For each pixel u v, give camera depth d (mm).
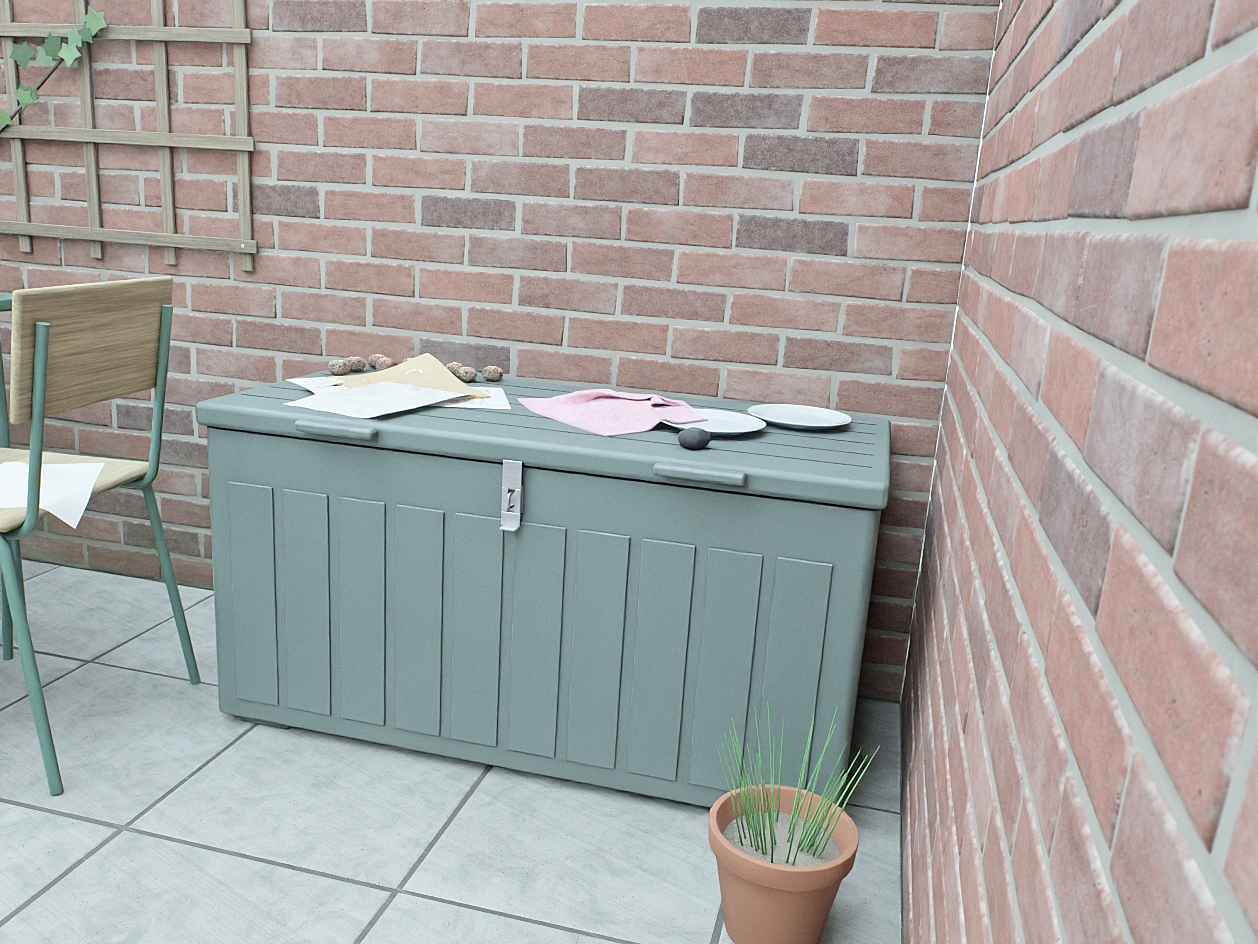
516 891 1490
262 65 2168
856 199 1942
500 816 1669
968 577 1200
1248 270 393
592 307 2117
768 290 2024
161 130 2243
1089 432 637
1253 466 363
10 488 1696
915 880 1389
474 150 2099
